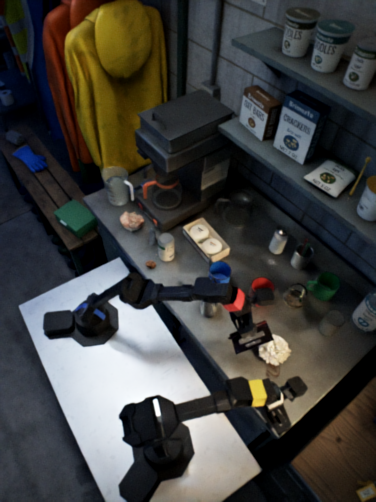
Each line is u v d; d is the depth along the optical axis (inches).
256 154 47.63
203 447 46.54
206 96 54.69
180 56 62.20
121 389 50.98
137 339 55.49
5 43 118.16
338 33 33.86
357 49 33.17
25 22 79.73
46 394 79.16
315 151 46.20
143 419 32.25
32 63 78.08
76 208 81.62
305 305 53.65
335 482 39.74
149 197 63.25
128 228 61.92
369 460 41.07
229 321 52.00
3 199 115.58
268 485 58.77
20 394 79.00
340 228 53.01
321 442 42.33
